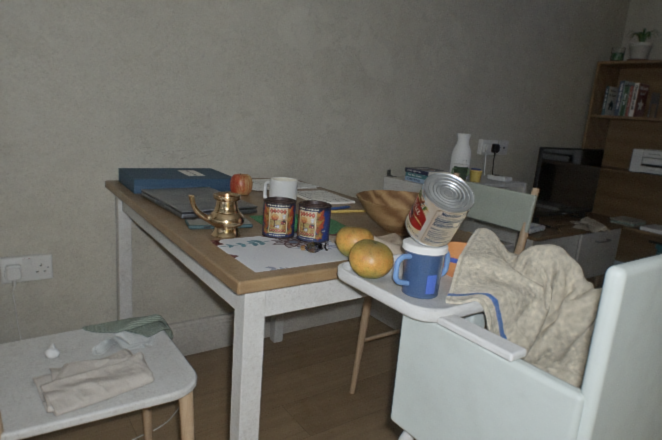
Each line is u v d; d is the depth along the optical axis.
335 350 2.186
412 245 0.790
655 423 0.697
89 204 1.714
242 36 1.893
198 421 1.630
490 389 0.667
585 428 0.572
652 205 3.365
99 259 1.774
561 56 3.108
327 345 2.226
